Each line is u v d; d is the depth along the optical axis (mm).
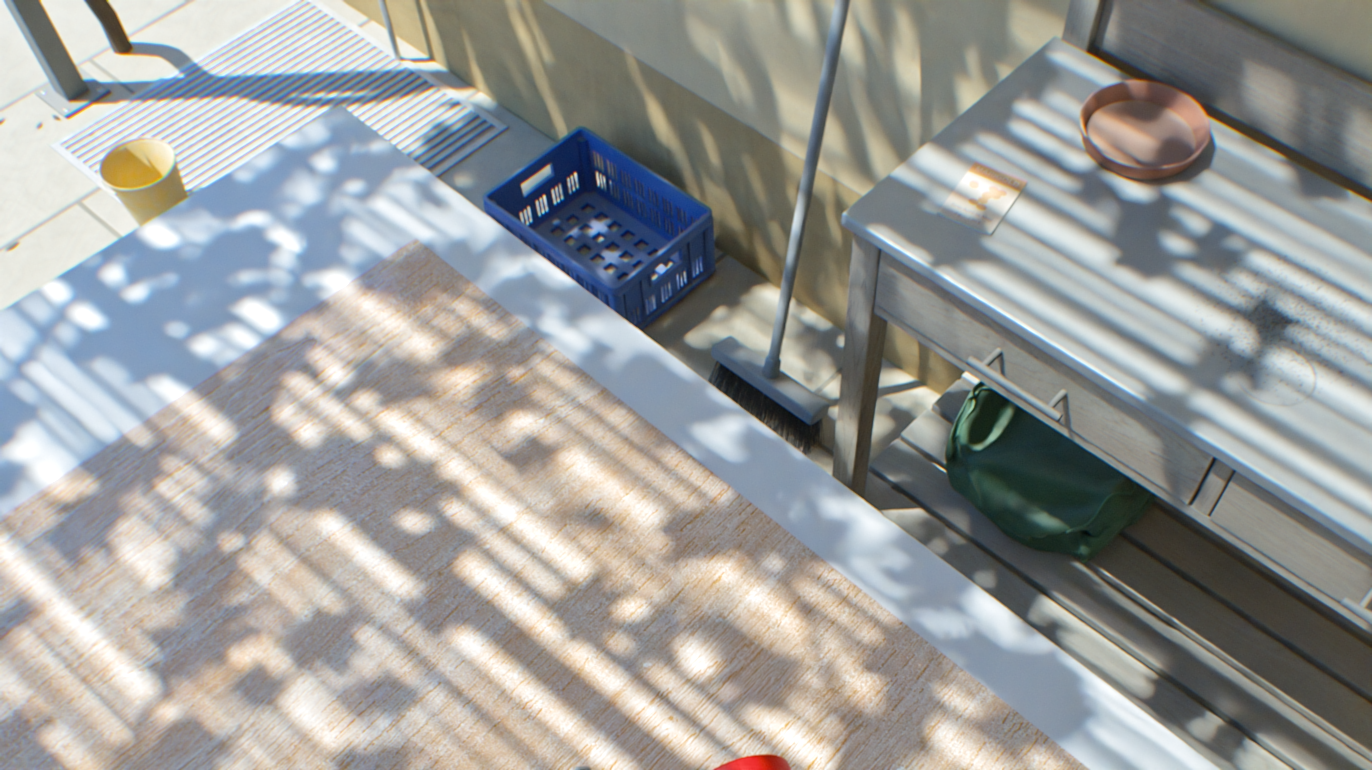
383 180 1800
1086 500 1919
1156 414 1401
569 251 2688
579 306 1683
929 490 2095
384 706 1397
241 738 1379
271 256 1729
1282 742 1872
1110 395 1454
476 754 1369
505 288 1699
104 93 2945
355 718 1390
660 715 1390
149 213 2664
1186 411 1393
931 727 1382
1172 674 1928
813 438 2418
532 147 2862
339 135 1846
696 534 1505
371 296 1691
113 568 1486
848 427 1895
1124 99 1629
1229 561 2025
